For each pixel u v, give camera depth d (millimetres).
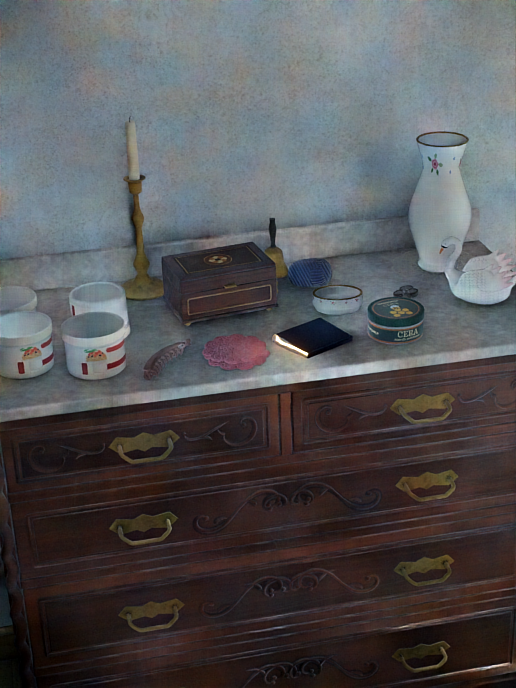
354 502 2153
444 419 2122
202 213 2380
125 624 2161
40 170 2273
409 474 2153
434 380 2081
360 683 2345
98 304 2070
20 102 2210
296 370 1989
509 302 2208
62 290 2331
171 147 2308
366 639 2299
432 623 2322
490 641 2371
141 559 2111
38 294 2317
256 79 2287
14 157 2251
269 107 2316
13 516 2018
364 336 2098
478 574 2290
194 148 2319
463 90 2387
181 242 2354
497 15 2335
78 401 1920
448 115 2403
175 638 2203
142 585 2132
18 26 2151
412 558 2238
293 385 2009
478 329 2108
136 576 2125
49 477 1997
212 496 2083
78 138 2262
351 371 2003
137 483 2042
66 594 2108
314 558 2193
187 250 2362
